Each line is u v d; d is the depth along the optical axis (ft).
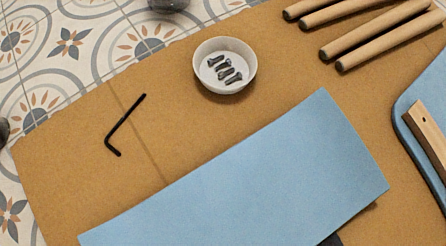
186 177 1.262
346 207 1.186
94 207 1.319
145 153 1.365
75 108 1.441
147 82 1.450
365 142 1.323
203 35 1.502
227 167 1.263
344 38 1.381
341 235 1.230
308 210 1.202
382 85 1.392
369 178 1.154
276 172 1.247
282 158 1.260
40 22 1.645
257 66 1.442
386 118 1.347
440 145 1.169
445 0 1.604
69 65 1.536
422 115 1.212
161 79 1.450
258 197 1.227
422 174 1.253
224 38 1.393
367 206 1.251
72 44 1.572
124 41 1.549
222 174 1.257
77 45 1.567
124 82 1.458
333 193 1.206
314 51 1.453
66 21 1.624
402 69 1.413
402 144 1.309
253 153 1.271
